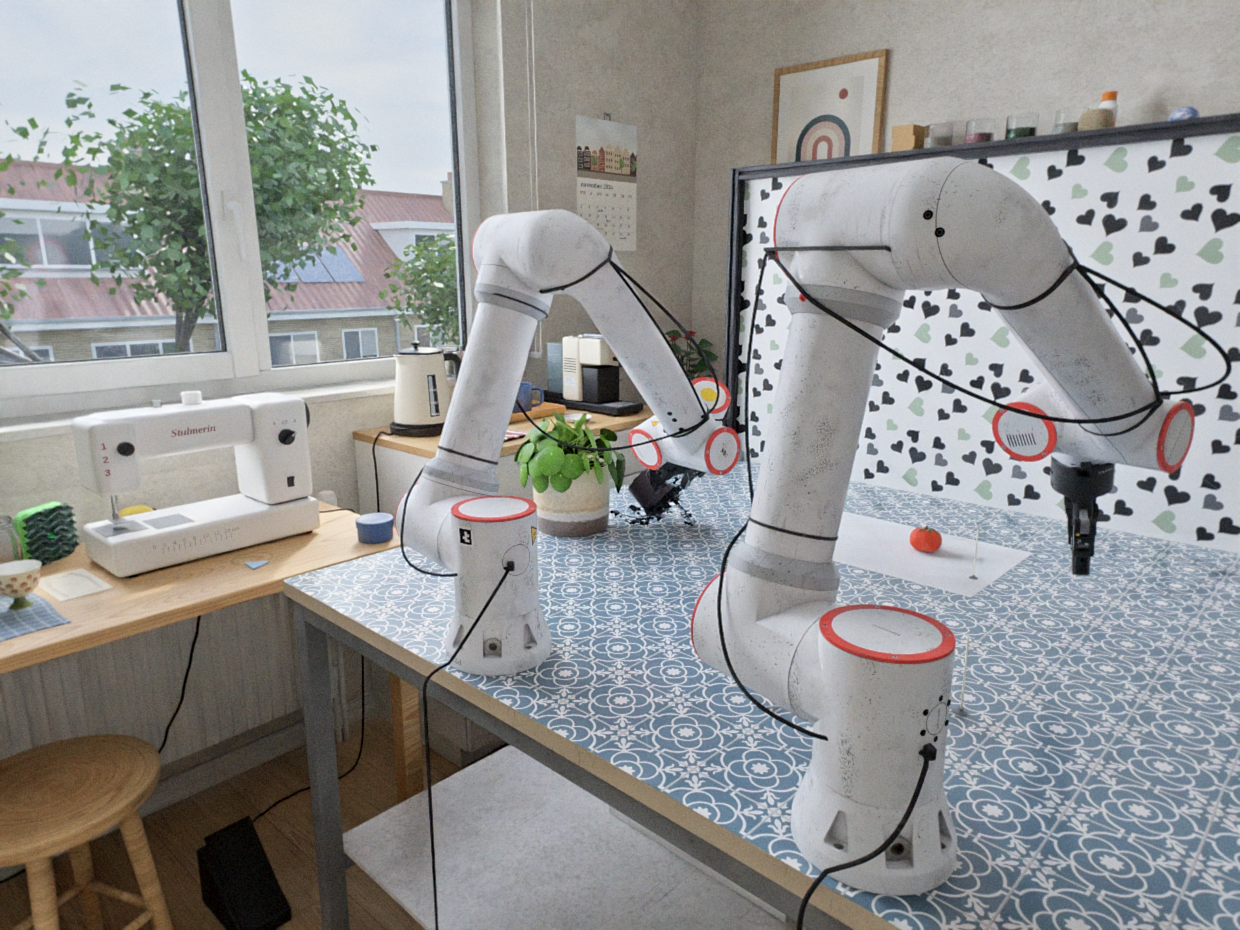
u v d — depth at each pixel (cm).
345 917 159.6
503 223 119.9
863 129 269.8
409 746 182.6
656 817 88.6
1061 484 112.6
